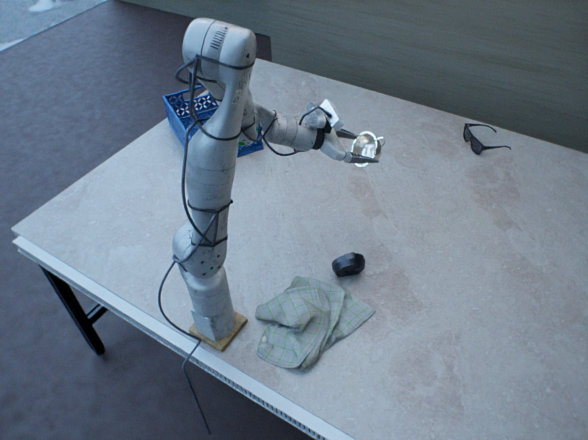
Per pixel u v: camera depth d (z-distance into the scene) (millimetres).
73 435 1812
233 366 1177
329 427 1064
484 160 1700
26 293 2294
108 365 2017
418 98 2282
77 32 4383
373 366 1161
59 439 1802
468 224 1484
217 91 897
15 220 2652
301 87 2084
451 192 1588
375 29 2181
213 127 830
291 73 2173
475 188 1598
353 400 1103
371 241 1446
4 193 2817
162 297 1322
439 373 1143
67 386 1953
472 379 1129
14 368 2015
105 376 1982
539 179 1622
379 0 2086
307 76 2150
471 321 1241
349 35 2270
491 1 1849
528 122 2068
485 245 1421
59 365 2021
